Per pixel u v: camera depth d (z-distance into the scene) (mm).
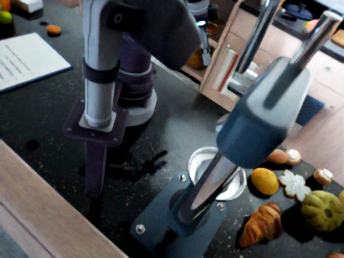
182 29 201
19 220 516
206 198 303
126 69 590
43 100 669
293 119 212
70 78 750
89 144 301
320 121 1722
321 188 712
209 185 285
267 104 213
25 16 903
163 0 192
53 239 349
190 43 225
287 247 567
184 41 215
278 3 194
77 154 589
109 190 551
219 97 2104
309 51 251
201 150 464
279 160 701
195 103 818
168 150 665
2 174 389
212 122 779
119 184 567
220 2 2261
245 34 1703
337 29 1741
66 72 763
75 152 592
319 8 1835
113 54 214
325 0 1798
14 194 375
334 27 230
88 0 180
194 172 440
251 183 662
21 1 902
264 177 641
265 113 204
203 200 308
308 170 747
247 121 201
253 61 1772
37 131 602
